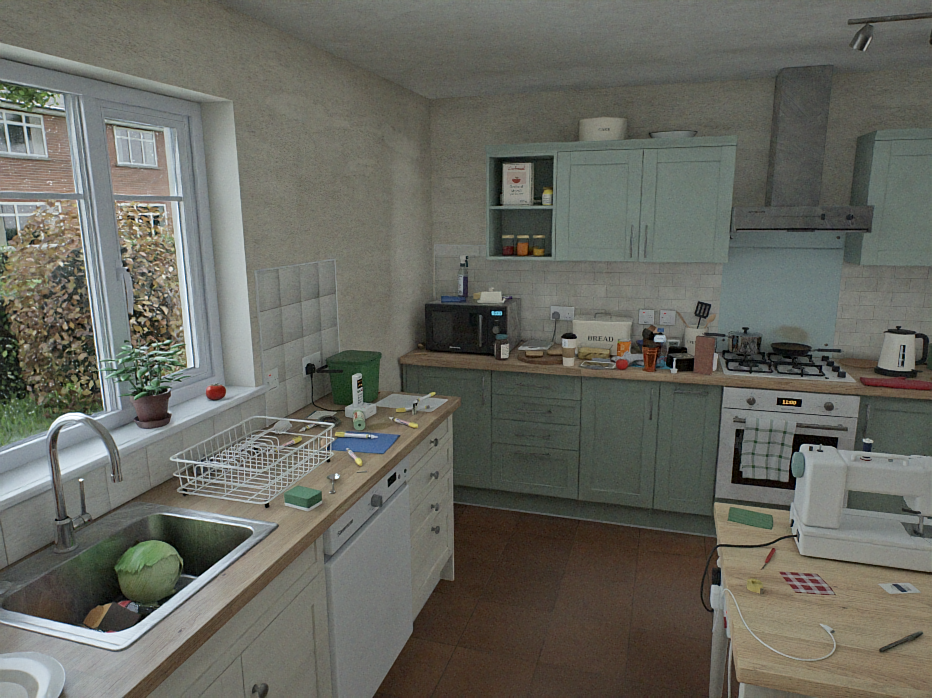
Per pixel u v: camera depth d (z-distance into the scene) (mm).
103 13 1699
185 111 2181
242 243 2315
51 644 1248
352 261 3117
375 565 2156
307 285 2728
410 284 3838
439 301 3839
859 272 3454
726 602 1685
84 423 1480
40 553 1575
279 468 2042
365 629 2108
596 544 3402
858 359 3506
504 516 3722
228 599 1389
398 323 3698
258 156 2367
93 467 1707
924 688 1336
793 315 3594
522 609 2852
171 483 1988
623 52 2836
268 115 2411
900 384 2976
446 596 2952
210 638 1399
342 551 1938
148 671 1172
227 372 2450
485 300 3733
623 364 3333
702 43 2693
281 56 2468
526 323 4062
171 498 1883
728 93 3476
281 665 1679
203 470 2060
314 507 1814
